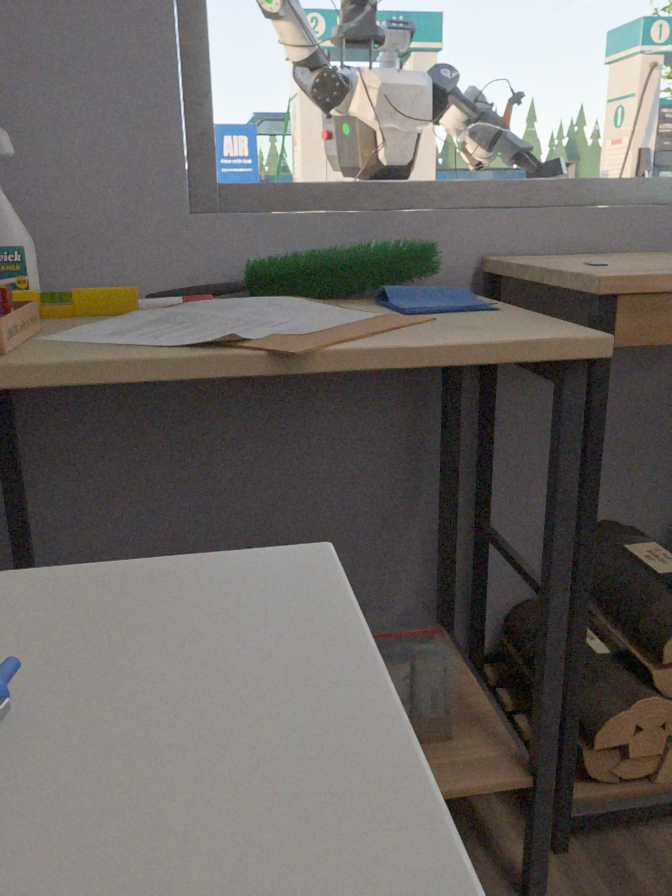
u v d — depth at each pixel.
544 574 1.050
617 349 1.523
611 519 1.632
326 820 0.133
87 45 1.216
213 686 0.171
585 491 1.096
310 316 1.086
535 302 1.466
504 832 1.330
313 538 1.525
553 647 1.065
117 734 0.156
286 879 0.122
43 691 0.170
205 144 1.309
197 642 0.188
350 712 0.161
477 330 0.976
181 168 1.290
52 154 1.251
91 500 1.425
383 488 1.520
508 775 1.143
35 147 1.244
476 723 1.258
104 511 1.435
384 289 1.245
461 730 1.242
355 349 0.876
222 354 0.852
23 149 1.242
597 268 1.106
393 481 1.520
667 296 1.033
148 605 0.206
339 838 0.129
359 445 1.486
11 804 0.138
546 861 1.175
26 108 1.226
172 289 1.286
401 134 2.300
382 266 1.290
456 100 2.016
